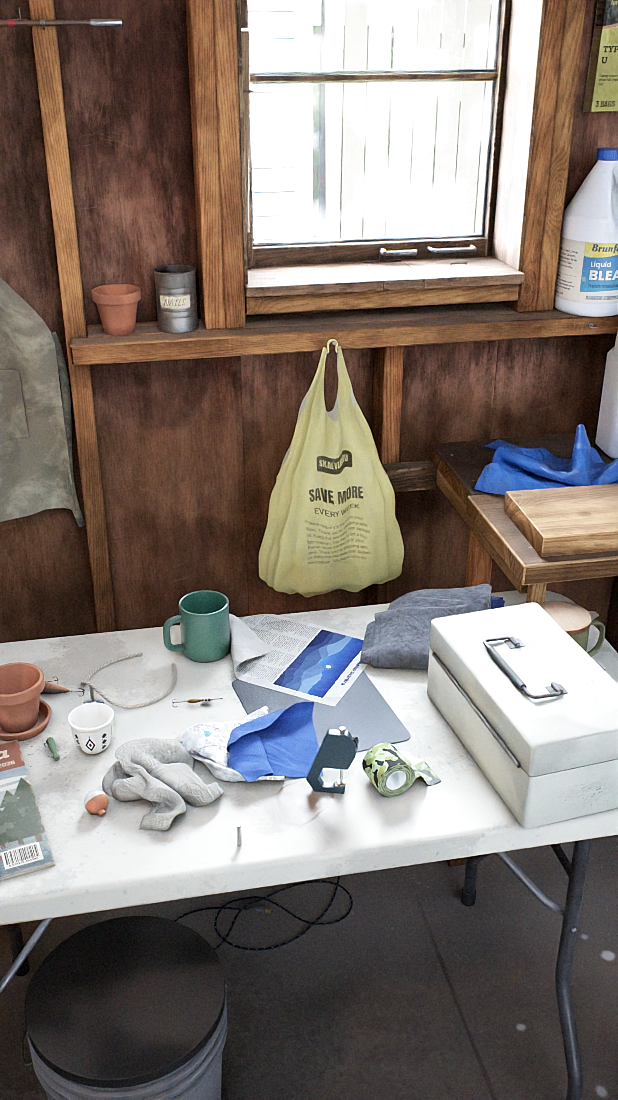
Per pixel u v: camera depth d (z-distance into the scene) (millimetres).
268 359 2136
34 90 1833
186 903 2269
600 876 2338
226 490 2249
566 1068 1918
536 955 2145
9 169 1882
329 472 2069
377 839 1385
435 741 1567
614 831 1445
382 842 1380
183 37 1841
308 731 1584
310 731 1584
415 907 2258
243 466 2232
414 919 2229
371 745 1556
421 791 1468
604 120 2049
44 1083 1581
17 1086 1887
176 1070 1538
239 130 1846
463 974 2103
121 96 1864
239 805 1443
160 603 2343
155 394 2123
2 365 2023
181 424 2163
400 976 2099
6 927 1961
